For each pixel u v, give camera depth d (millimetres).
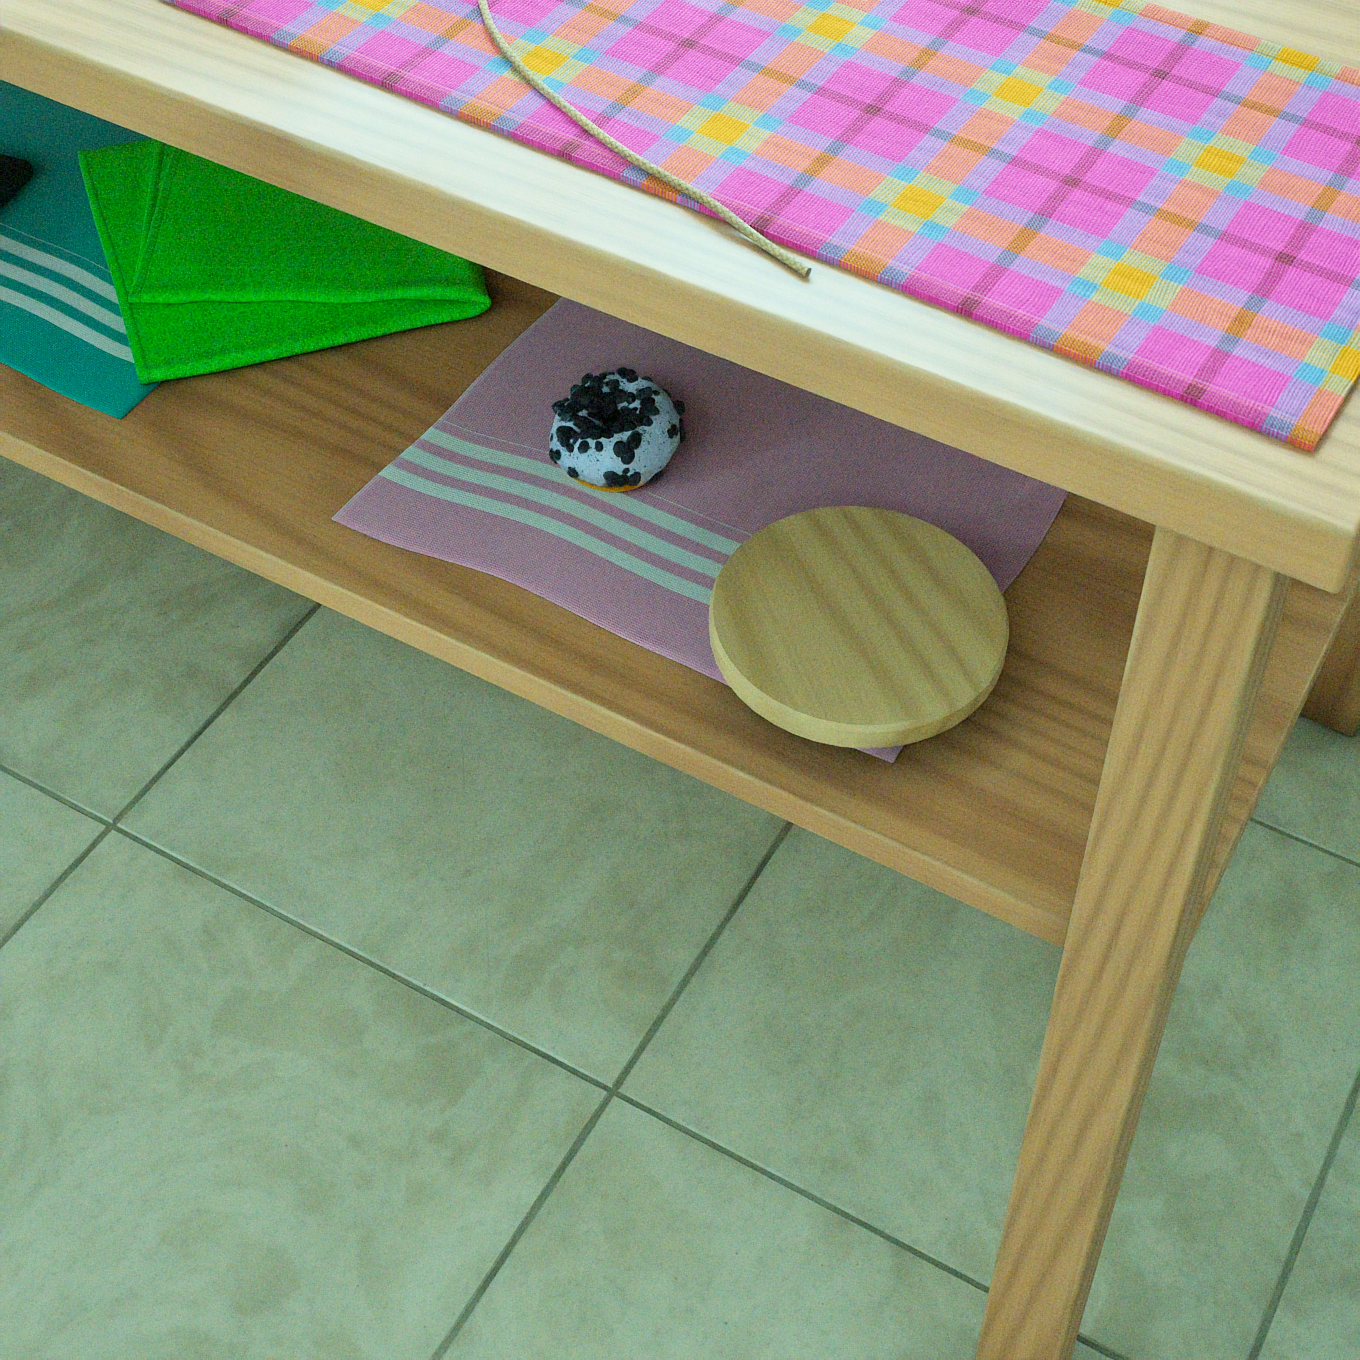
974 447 774
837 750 1103
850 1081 1467
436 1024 1494
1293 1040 1494
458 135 863
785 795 1084
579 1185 1410
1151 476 740
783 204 829
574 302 1351
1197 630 808
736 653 1091
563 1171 1419
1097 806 896
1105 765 879
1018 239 815
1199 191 838
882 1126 1444
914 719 1063
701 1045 1485
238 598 1774
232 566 1799
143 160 1438
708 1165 1422
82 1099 1449
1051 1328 1170
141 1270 1365
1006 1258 1150
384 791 1635
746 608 1113
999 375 765
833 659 1090
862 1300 1358
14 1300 1350
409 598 1173
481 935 1546
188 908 1558
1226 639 803
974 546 1206
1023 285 796
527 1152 1427
